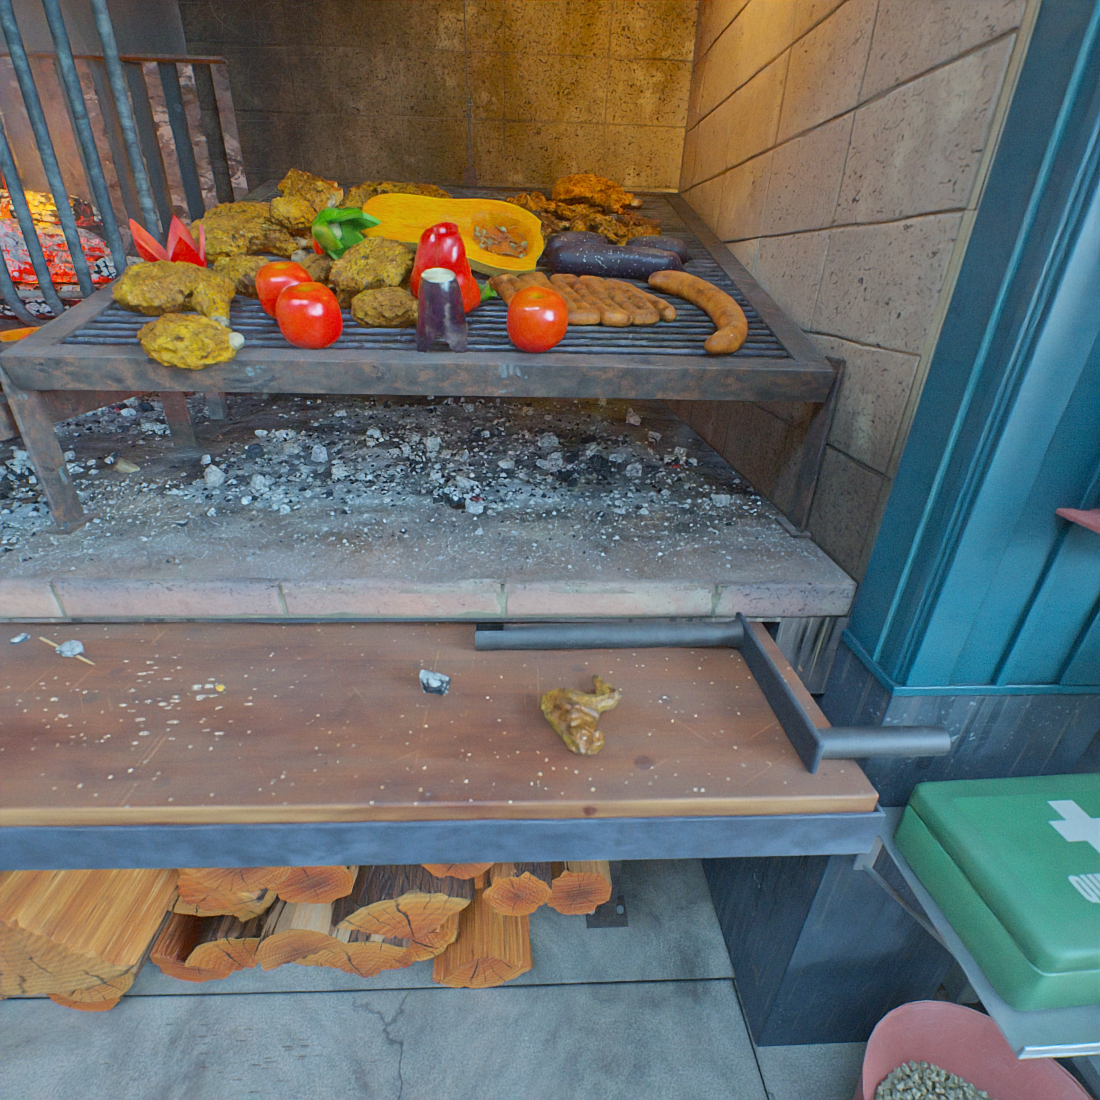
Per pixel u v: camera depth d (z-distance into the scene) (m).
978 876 0.496
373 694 0.537
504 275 0.805
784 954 0.803
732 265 0.927
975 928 0.499
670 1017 0.932
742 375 0.651
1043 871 0.490
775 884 0.833
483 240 0.839
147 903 0.743
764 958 0.868
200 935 0.911
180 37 1.190
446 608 0.626
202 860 0.437
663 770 0.463
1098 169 0.373
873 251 0.610
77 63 1.180
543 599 0.626
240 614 0.619
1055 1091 0.659
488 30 1.214
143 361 0.616
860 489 0.634
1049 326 0.413
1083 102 0.378
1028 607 0.531
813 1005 0.846
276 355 0.629
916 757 0.616
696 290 0.777
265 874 0.731
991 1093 0.706
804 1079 0.862
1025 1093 0.681
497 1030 0.910
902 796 0.644
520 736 0.493
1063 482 0.477
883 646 0.590
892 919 0.753
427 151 1.307
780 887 0.817
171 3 1.165
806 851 0.462
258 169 1.308
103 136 1.238
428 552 0.680
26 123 1.221
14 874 0.674
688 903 1.104
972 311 0.474
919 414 0.538
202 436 1.113
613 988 0.968
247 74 1.230
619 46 1.235
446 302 0.610
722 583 0.631
